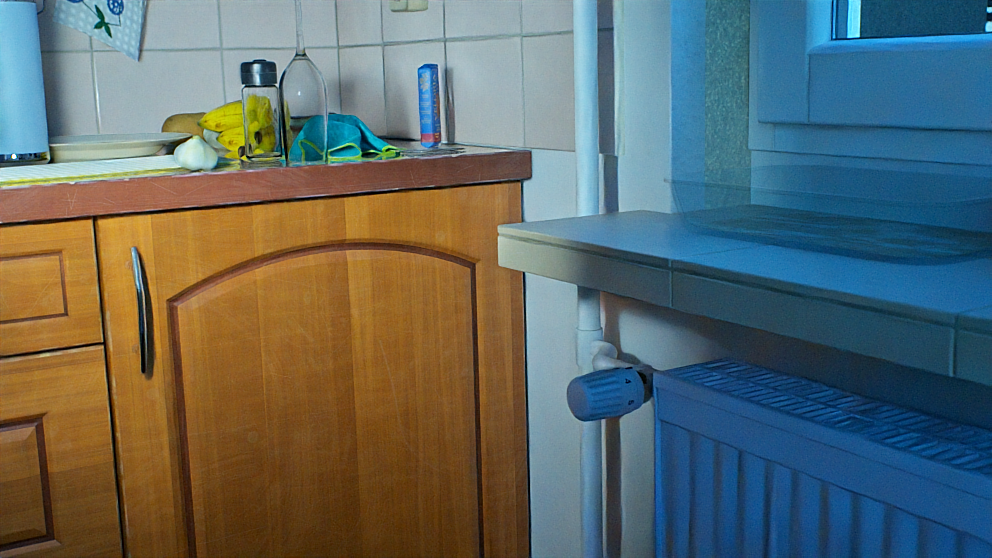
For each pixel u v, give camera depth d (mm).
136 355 1325
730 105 1343
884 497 921
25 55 1416
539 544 1648
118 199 1271
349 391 1474
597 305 1380
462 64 1658
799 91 1257
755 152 1362
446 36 1687
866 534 943
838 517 968
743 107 1354
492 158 1512
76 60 1788
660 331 1360
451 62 1684
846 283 881
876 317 829
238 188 1340
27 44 1417
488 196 1541
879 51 1161
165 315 1337
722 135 1343
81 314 1287
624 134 1373
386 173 1436
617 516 1478
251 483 1422
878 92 1168
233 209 1361
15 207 1217
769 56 1289
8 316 1249
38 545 1301
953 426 960
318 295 1433
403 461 1530
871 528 939
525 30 1511
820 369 1152
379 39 1872
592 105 1335
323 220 1422
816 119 1241
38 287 1260
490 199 1543
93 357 1300
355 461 1493
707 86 1321
